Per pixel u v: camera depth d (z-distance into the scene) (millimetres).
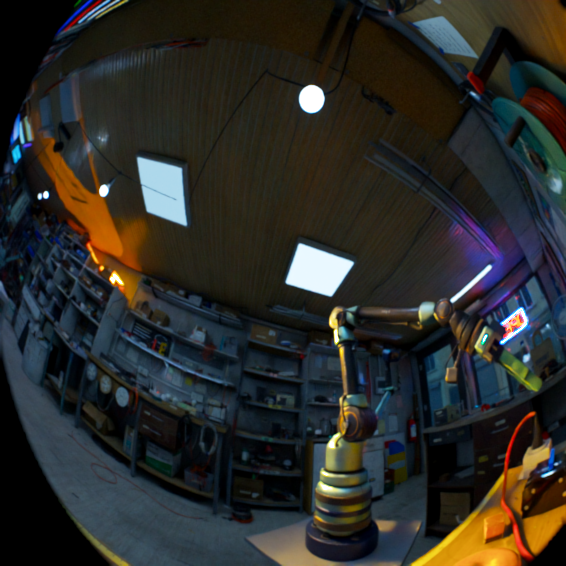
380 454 1892
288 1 407
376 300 2358
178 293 2284
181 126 968
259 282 2200
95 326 1412
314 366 2795
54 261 899
